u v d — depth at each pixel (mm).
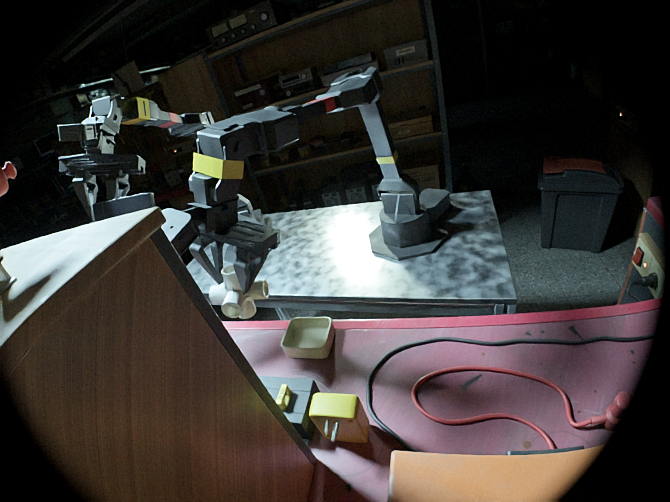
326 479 349
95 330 142
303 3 1388
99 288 147
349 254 839
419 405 390
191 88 1854
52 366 119
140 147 2467
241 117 375
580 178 1381
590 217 1465
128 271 165
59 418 117
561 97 4101
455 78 5425
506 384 379
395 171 697
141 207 485
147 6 4182
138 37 4858
